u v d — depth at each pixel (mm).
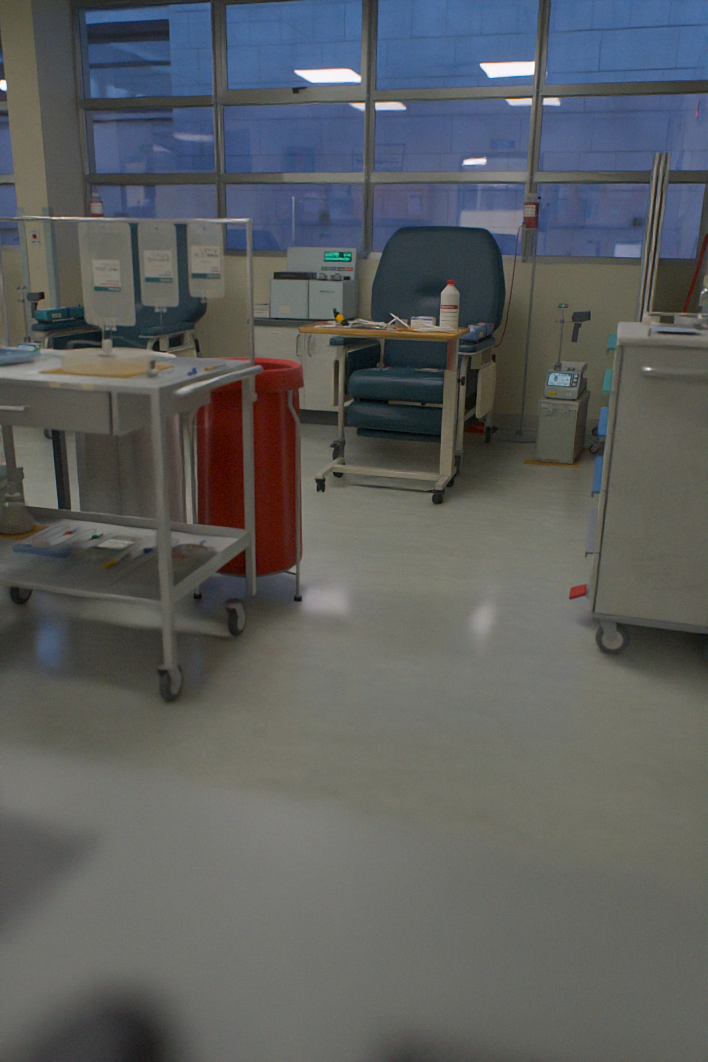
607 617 2543
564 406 4883
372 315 5270
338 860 363
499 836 1787
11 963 308
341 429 4876
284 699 2315
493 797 1915
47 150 5972
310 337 5769
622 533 2468
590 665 2543
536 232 5321
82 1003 254
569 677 2468
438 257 5103
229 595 3004
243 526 2816
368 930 326
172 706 2269
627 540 2469
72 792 405
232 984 301
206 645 2622
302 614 2859
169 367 2301
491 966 310
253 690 2359
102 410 2058
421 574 3237
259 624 2776
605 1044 281
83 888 344
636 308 5483
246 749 2080
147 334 4987
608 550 2493
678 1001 297
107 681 2392
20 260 6715
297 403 2897
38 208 6067
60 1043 235
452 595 3044
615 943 322
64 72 6060
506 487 4473
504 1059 275
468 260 5049
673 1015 292
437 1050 263
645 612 2515
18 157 5998
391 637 2702
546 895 345
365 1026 285
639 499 2427
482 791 1936
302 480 4530
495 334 5867
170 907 335
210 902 338
